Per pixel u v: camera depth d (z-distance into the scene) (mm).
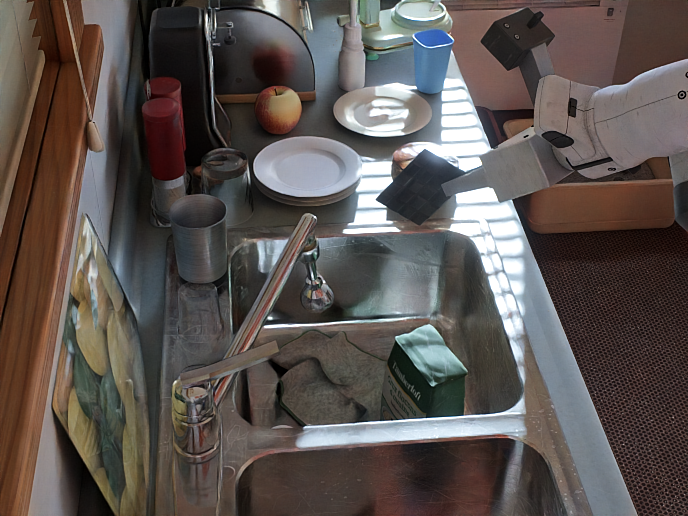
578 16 3022
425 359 1302
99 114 1343
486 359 1457
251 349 1134
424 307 1621
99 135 985
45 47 1051
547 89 1059
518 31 1101
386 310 1617
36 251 814
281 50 1764
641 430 2346
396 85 1886
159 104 1446
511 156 1121
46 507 883
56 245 821
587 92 1076
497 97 3164
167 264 1463
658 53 3229
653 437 2328
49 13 1029
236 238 1515
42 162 913
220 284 1427
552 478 1179
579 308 2679
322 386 1510
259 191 1614
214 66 1769
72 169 907
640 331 2613
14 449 656
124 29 1696
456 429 1231
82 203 1164
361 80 1857
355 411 1459
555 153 1116
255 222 1551
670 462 2270
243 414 1434
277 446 1205
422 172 1264
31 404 688
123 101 1628
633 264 2827
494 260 1483
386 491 1259
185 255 1383
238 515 1140
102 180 1339
